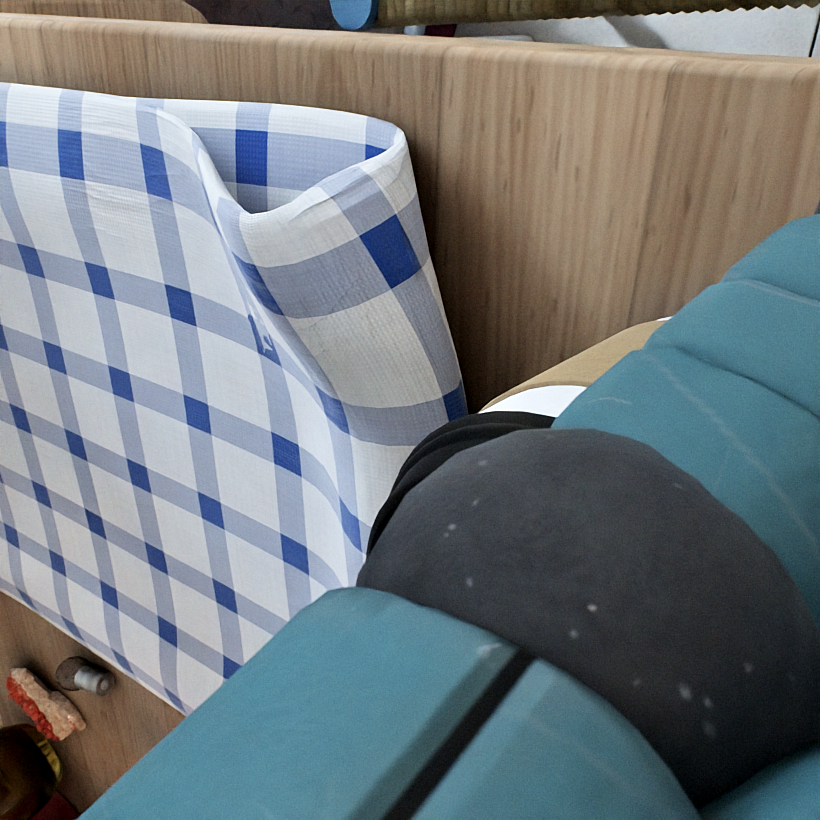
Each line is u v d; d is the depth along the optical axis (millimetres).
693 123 180
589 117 193
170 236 283
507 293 227
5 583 522
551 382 144
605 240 203
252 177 257
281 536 320
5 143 318
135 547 401
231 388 301
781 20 781
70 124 293
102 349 345
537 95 199
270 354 273
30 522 468
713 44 824
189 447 335
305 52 235
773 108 169
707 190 184
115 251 306
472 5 496
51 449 414
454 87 211
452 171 221
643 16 852
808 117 166
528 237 216
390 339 203
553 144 201
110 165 287
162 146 263
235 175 261
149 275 301
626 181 194
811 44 774
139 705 514
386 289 199
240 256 197
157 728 512
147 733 525
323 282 194
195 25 269
